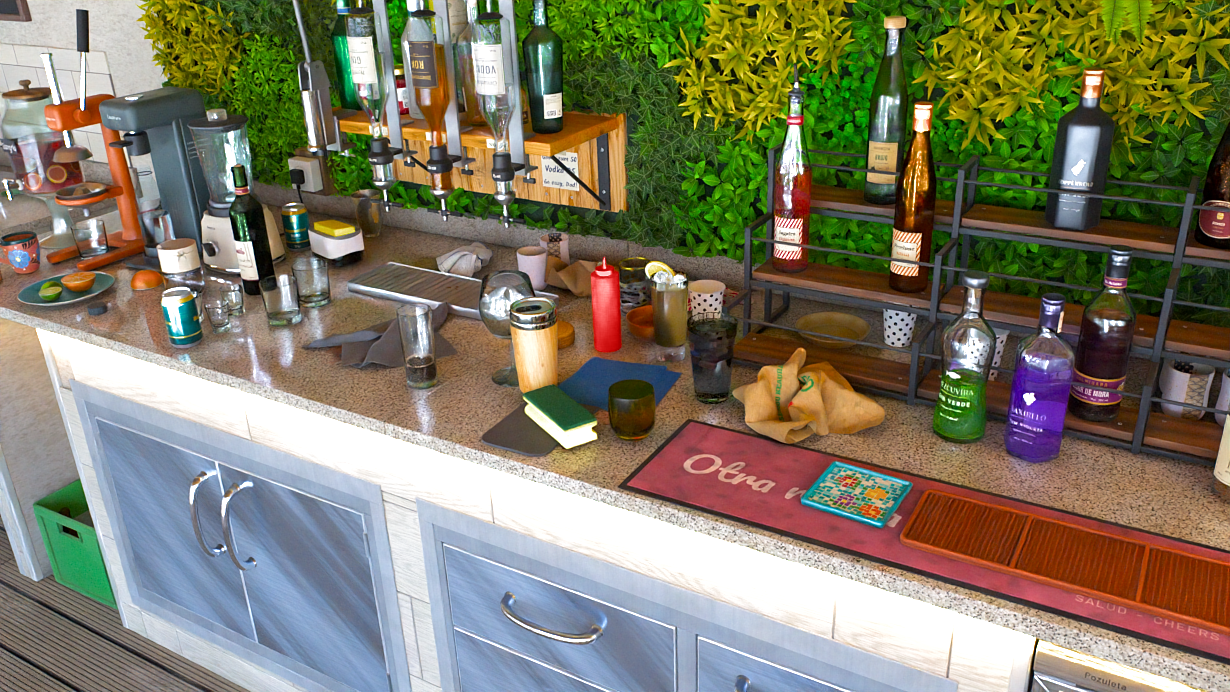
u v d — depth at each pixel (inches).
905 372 72.51
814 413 67.38
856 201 76.74
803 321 82.38
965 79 74.76
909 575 53.74
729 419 69.63
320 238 99.25
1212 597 50.59
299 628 89.56
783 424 65.45
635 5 85.18
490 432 68.83
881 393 71.48
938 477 62.15
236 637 96.25
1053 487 60.72
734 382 74.61
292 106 110.76
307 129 93.01
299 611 88.50
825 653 59.49
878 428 67.79
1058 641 50.18
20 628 109.01
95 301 94.10
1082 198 67.96
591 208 96.82
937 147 77.28
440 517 73.39
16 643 106.85
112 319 89.99
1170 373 66.66
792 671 61.49
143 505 96.02
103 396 92.12
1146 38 68.31
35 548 115.13
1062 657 51.35
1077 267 74.20
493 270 97.68
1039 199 74.44
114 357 88.93
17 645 106.46
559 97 85.60
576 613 69.72
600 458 65.61
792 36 78.48
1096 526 56.84
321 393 75.43
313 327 86.72
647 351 79.96
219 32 113.20
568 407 68.22
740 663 63.45
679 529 62.08
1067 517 57.71
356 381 77.03
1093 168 67.06
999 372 74.51
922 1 73.71
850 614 57.72
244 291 95.03
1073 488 60.54
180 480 90.74
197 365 80.65
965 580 53.00
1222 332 65.13
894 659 57.29
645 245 93.53
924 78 75.17
